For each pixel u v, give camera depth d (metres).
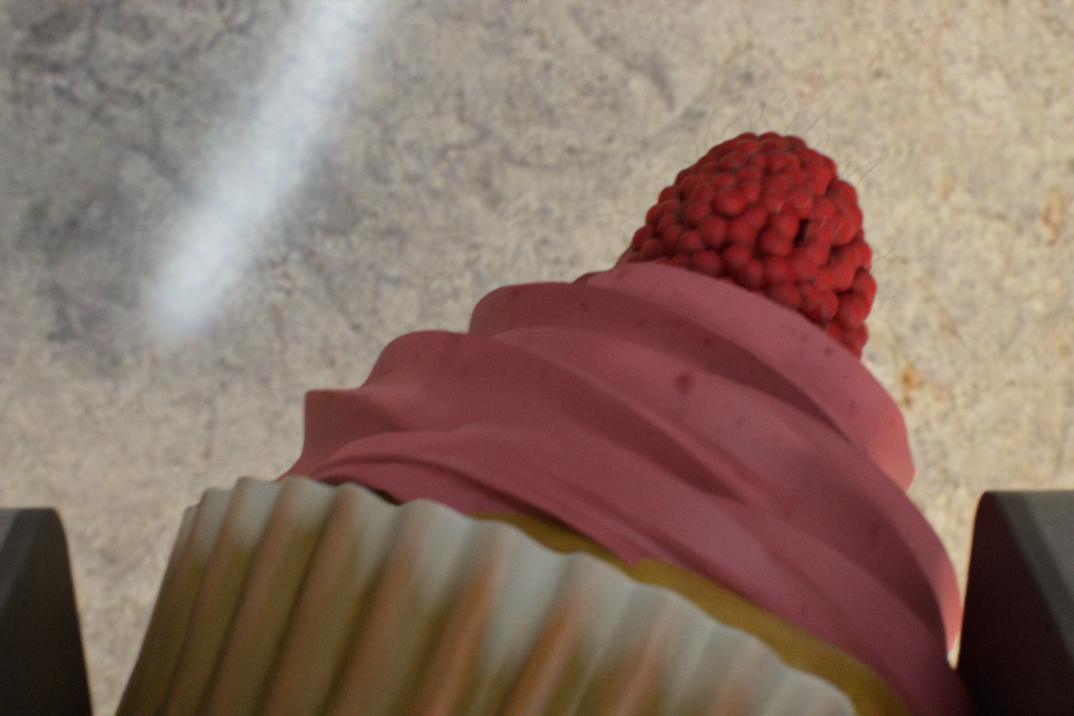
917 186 0.253
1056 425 0.255
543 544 0.103
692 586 0.102
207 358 0.241
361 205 0.243
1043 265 0.255
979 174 0.254
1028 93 0.255
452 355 0.122
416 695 0.100
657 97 0.248
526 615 0.101
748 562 0.106
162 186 0.240
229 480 0.241
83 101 0.239
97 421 0.239
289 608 0.106
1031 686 0.102
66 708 0.113
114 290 0.239
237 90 0.242
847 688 0.102
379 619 0.102
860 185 0.252
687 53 0.249
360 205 0.243
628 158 0.248
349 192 0.243
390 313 0.244
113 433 0.239
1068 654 0.095
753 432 0.116
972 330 0.254
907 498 0.123
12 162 0.238
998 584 0.108
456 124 0.245
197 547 0.115
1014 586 0.105
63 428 0.239
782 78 0.251
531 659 0.099
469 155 0.245
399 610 0.102
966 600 0.116
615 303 0.128
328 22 0.243
